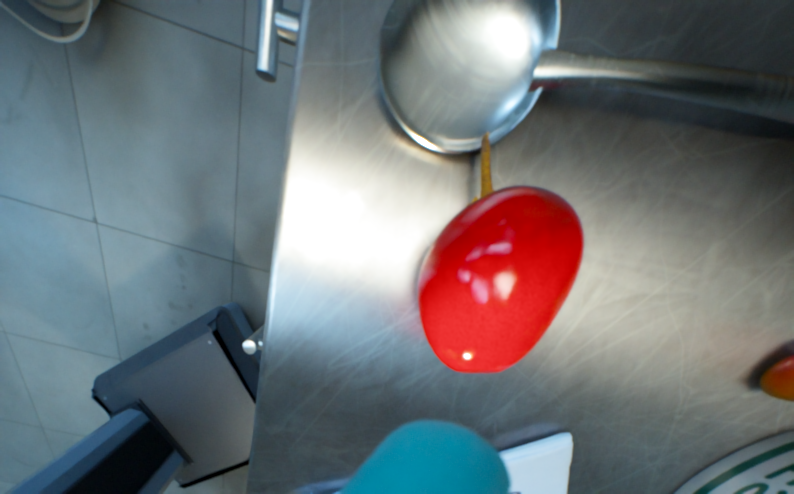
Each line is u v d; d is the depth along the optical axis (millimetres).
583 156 107
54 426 1236
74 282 912
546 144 105
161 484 849
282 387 165
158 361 796
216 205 789
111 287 916
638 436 174
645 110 100
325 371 158
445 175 111
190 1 600
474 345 102
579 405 164
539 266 85
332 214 119
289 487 210
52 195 790
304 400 169
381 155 109
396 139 106
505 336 97
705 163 107
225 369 801
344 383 162
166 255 860
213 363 793
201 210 796
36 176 769
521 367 153
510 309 92
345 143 107
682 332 140
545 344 146
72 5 581
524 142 105
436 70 96
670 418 166
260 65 155
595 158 107
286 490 212
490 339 98
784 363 138
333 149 108
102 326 987
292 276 133
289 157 110
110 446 736
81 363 1067
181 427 918
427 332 115
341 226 122
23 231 840
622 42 92
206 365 797
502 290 89
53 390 1136
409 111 100
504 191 89
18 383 1124
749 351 144
